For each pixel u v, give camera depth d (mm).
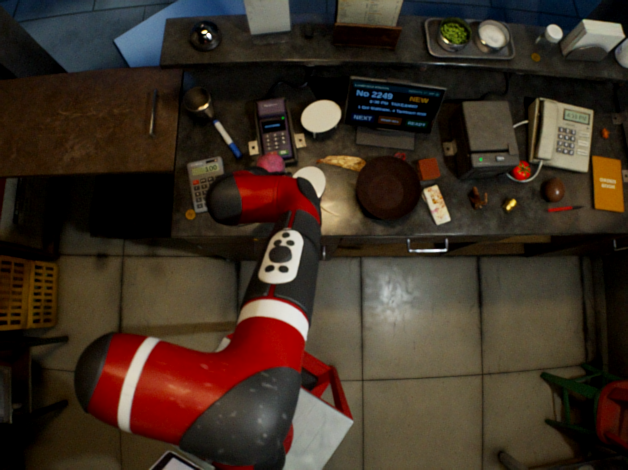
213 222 1145
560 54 1046
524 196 1175
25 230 1799
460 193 1172
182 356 409
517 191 1177
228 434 370
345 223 1151
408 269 2049
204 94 1145
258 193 709
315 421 1059
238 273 2033
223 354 433
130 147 1182
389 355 1970
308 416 1061
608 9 1439
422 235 1150
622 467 1587
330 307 2009
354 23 945
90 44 2262
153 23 2283
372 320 2000
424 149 1195
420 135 1203
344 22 1003
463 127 1099
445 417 1916
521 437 1897
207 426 369
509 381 1951
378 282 2035
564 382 1769
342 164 1177
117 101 1209
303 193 682
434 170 1148
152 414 370
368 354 1969
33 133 1187
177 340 1965
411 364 1963
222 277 2026
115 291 2001
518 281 2045
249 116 1205
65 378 1912
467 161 1095
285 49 1028
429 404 1928
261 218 725
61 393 1896
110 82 1222
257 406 386
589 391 1595
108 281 2010
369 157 1187
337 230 1147
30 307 1743
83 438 1857
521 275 2051
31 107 1204
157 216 2074
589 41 963
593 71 1040
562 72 1036
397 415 1916
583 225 1162
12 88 1217
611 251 1799
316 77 1232
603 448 1740
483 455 1881
